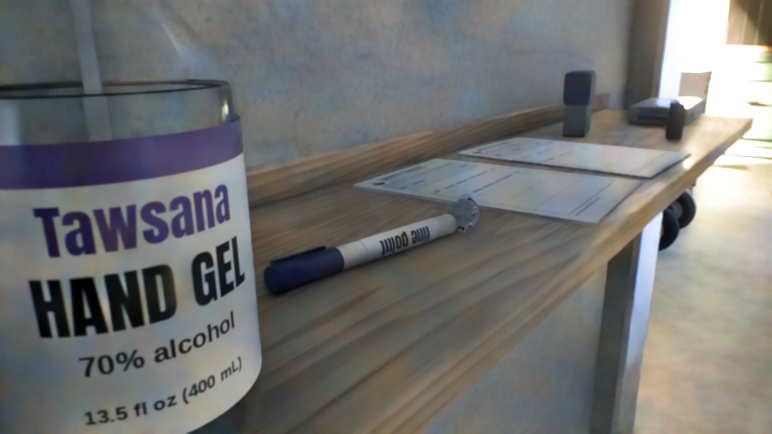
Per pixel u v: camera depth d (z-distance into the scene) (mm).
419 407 197
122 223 123
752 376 1815
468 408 810
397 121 563
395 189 456
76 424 132
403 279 284
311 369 205
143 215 125
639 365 1409
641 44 1120
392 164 545
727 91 5221
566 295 304
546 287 278
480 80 680
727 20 5347
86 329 126
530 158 574
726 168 4859
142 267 127
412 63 567
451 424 775
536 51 790
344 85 494
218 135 138
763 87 5044
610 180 475
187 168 130
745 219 3439
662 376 1823
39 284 122
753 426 1578
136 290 127
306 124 466
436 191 447
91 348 127
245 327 157
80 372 128
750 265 2724
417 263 305
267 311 252
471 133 656
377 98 533
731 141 733
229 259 146
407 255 317
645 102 868
